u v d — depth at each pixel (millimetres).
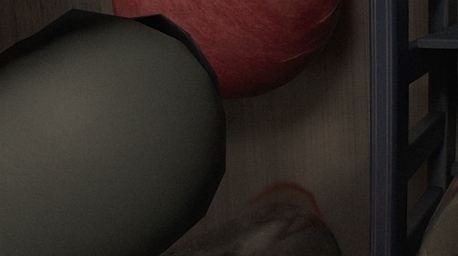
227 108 375
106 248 60
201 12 265
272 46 274
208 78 66
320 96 351
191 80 62
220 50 272
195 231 400
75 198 57
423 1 320
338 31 341
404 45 224
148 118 58
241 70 279
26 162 57
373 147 224
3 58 62
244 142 375
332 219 361
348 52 340
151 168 58
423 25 322
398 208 229
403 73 225
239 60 275
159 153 59
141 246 62
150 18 74
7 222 58
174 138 59
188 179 61
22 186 57
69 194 57
